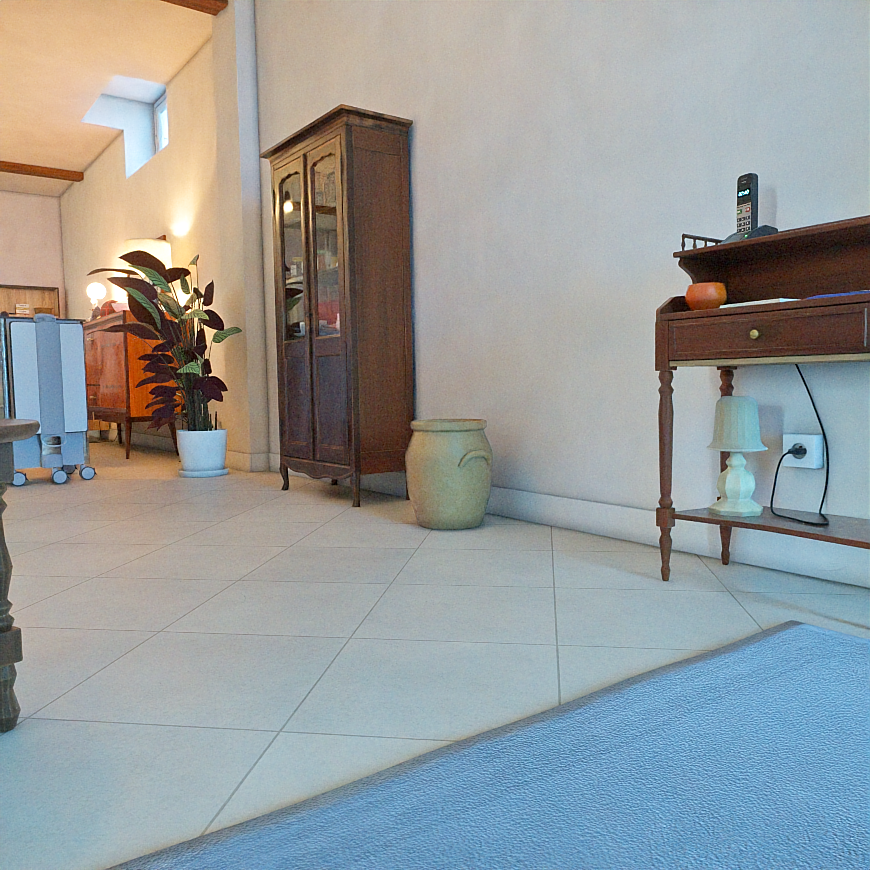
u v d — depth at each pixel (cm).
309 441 330.4
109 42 486.0
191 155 521.2
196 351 407.3
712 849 78.7
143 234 620.7
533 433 264.6
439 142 298.3
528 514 266.9
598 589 179.0
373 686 124.1
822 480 184.4
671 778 92.3
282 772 97.1
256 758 100.9
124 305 546.2
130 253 392.1
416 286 316.2
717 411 181.0
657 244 218.9
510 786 90.8
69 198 833.1
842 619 153.7
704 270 190.0
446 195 296.6
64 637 151.8
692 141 208.0
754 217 180.3
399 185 311.2
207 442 416.6
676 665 128.1
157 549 232.8
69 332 396.7
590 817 84.4
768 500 195.9
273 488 366.2
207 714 114.7
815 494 185.9
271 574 199.1
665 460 182.1
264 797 91.3
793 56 184.5
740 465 180.1
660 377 181.4
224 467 439.9
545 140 252.3
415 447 254.9
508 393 273.9
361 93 342.3
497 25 268.0
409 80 312.2
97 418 611.4
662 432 181.9
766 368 194.3
